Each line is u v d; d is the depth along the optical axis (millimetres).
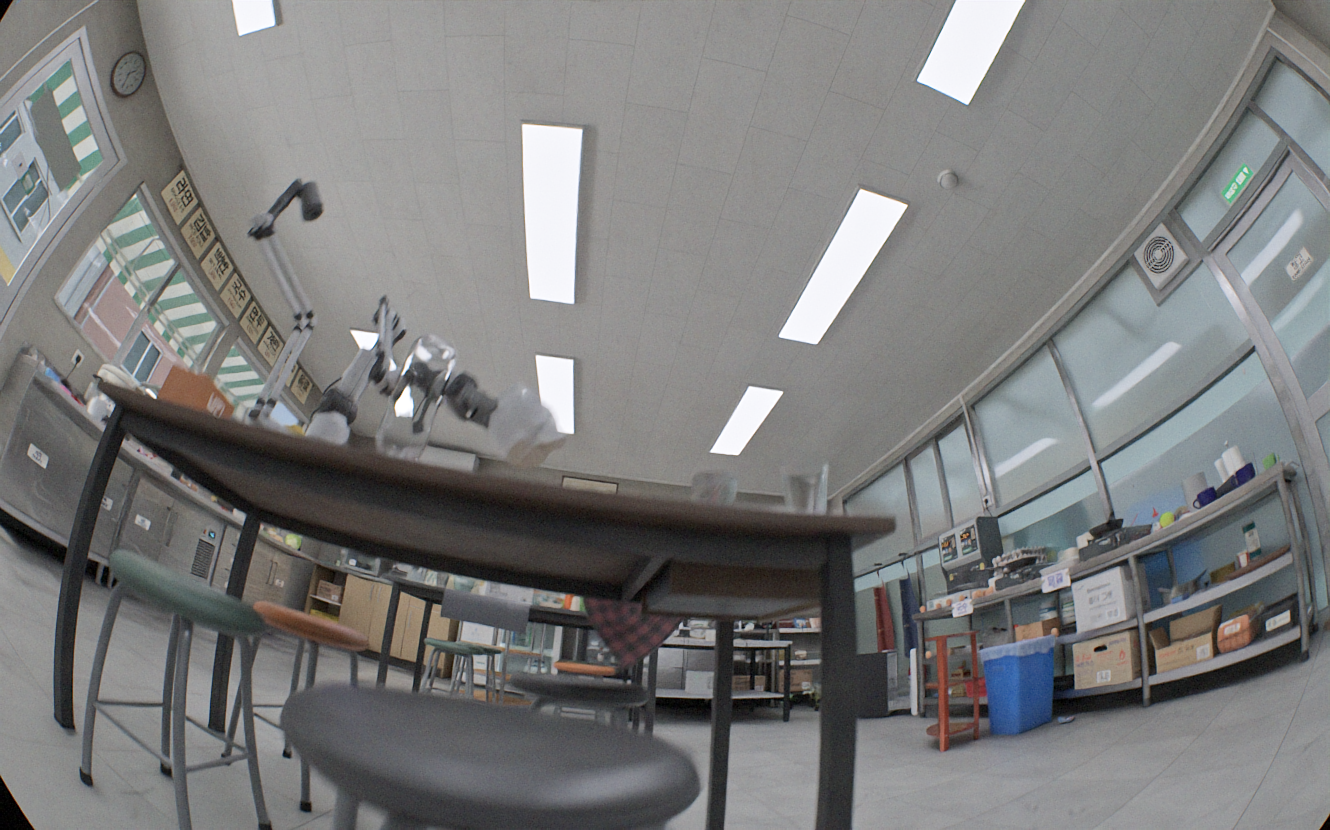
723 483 720
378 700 268
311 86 1625
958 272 2644
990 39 1355
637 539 627
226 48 1228
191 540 1928
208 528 2164
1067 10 1090
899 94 1736
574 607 2393
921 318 3056
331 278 2930
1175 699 928
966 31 1360
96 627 610
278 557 3033
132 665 605
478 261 2838
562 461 5552
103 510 1176
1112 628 1438
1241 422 2370
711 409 4302
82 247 1029
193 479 734
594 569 985
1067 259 2363
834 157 2097
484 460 5565
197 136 1638
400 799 141
